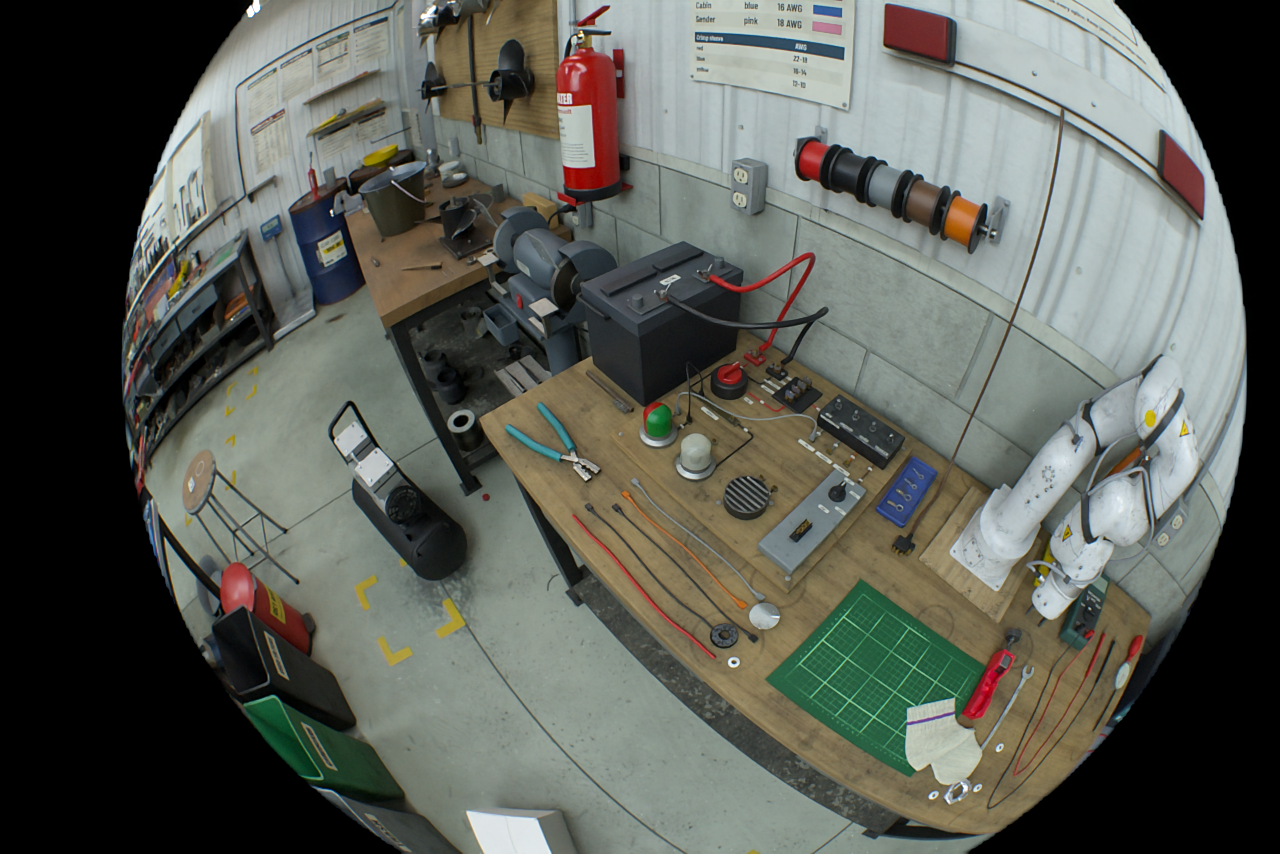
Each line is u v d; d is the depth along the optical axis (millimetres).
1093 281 471
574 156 1050
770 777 965
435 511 1429
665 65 917
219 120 1487
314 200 2441
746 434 863
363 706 970
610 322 874
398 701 1042
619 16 921
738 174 871
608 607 1331
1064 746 270
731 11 708
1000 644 512
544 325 1077
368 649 1174
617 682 1247
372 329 2665
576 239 1578
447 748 947
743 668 552
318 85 2242
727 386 913
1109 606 479
